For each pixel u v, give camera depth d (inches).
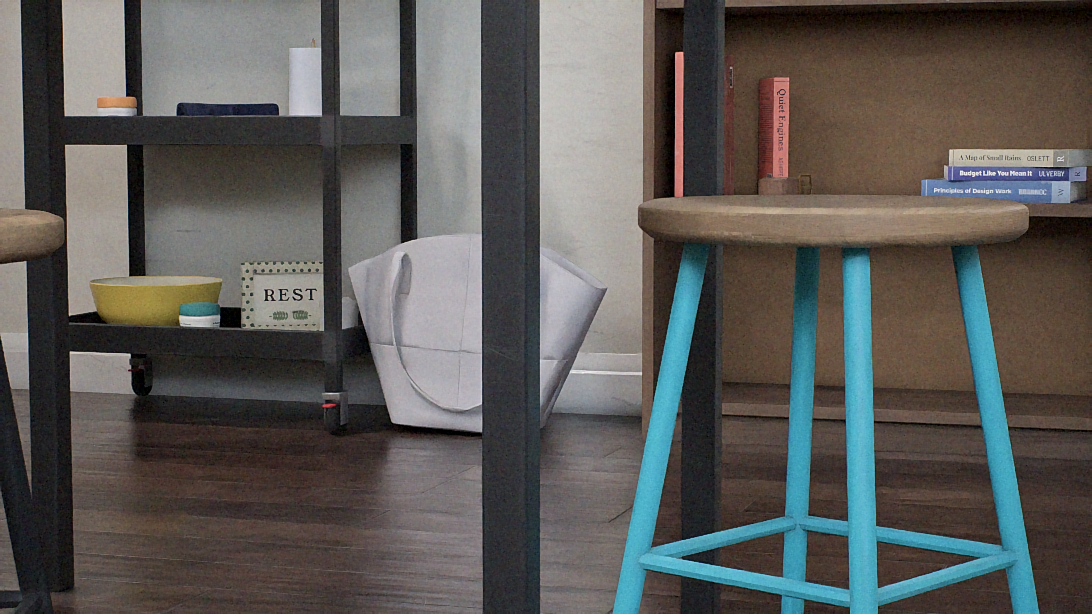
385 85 150.56
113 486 117.98
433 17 148.99
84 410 149.33
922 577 64.28
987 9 133.29
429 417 137.56
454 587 92.22
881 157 139.13
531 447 59.26
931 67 137.62
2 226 53.96
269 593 91.06
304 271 147.63
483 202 58.61
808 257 71.57
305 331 136.62
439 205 150.07
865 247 61.59
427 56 149.38
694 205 63.77
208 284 145.17
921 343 139.36
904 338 139.68
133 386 156.33
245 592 91.26
